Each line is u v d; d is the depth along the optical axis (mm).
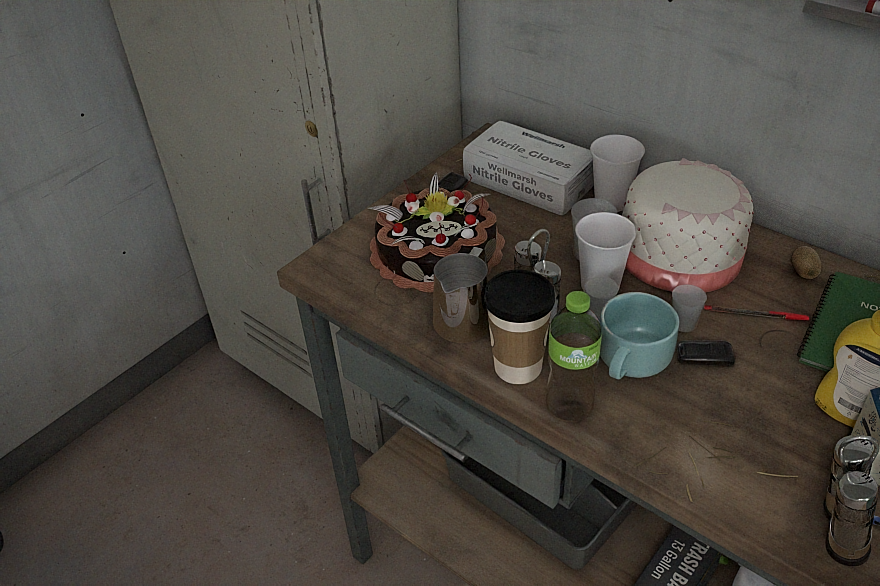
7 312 2004
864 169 1273
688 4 1311
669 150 1483
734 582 1385
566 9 1461
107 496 2176
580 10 1444
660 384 1184
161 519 2117
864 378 1057
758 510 1029
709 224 1243
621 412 1151
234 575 1993
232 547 2049
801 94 1273
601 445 1112
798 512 1024
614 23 1415
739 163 1407
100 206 2085
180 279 2385
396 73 1551
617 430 1129
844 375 1077
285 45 1421
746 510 1030
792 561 977
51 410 2220
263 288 1995
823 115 1269
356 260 1417
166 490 2181
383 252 1368
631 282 1344
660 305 1203
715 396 1164
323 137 1496
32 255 1994
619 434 1124
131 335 2328
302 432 2300
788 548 990
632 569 1653
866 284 1298
